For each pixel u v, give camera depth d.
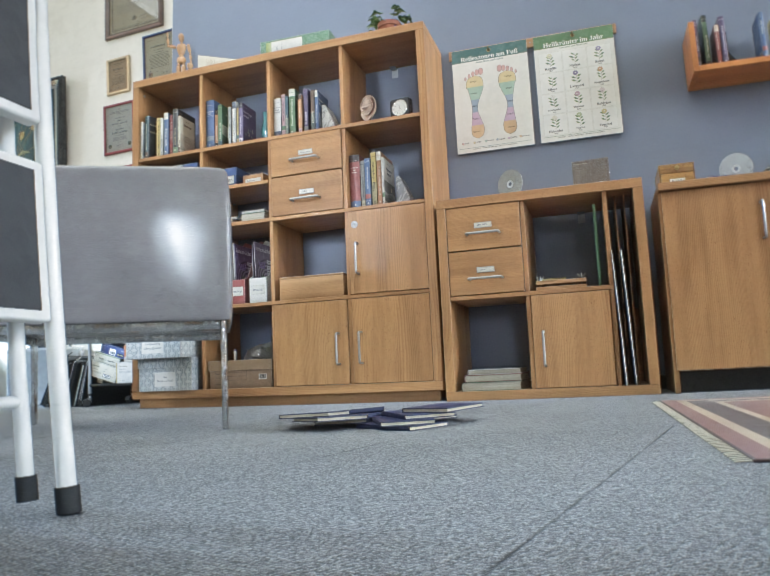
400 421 1.552
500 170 3.036
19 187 0.736
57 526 0.677
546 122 2.971
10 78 0.748
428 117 2.797
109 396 3.710
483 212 2.647
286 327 2.907
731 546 0.500
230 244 1.845
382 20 3.022
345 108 2.951
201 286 1.801
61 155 4.153
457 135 3.092
